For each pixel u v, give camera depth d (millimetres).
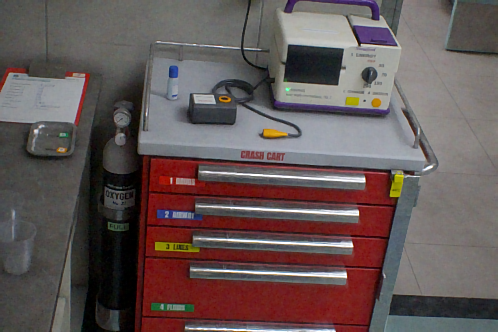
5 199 1894
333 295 2292
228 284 2249
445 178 3996
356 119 2255
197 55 2534
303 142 2110
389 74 2212
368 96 2239
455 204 3800
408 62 5205
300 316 2319
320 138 2138
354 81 2215
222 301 2276
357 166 2103
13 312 1576
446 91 4884
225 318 2304
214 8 2467
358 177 2098
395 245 2210
